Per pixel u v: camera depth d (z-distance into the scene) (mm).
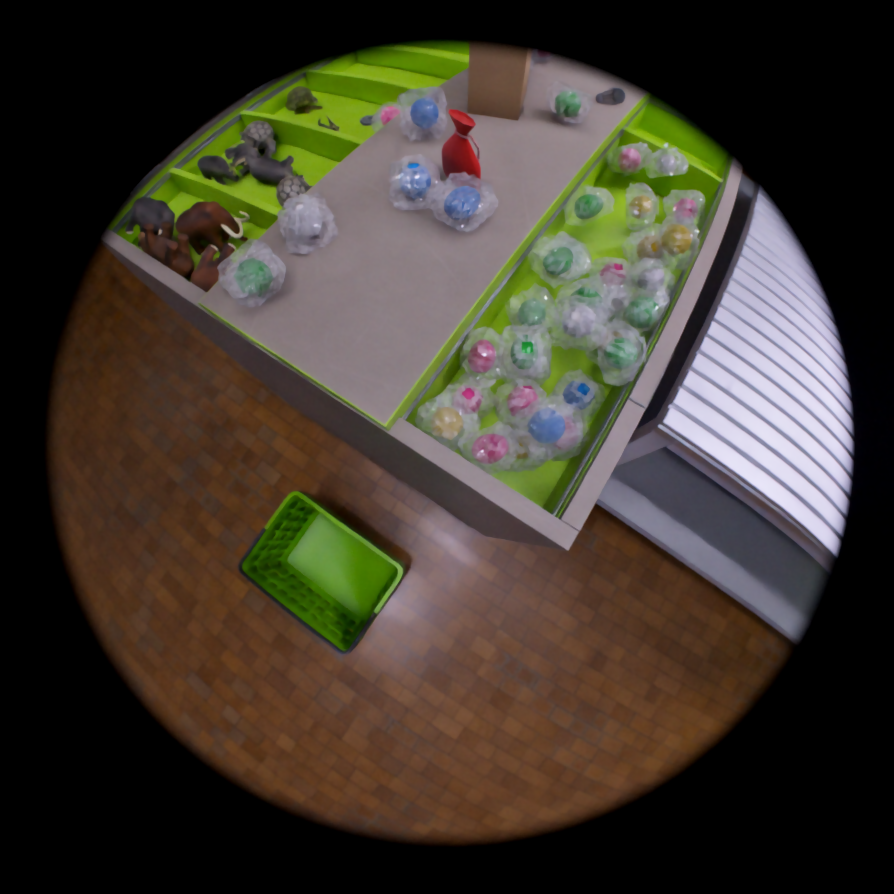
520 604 1143
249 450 1283
